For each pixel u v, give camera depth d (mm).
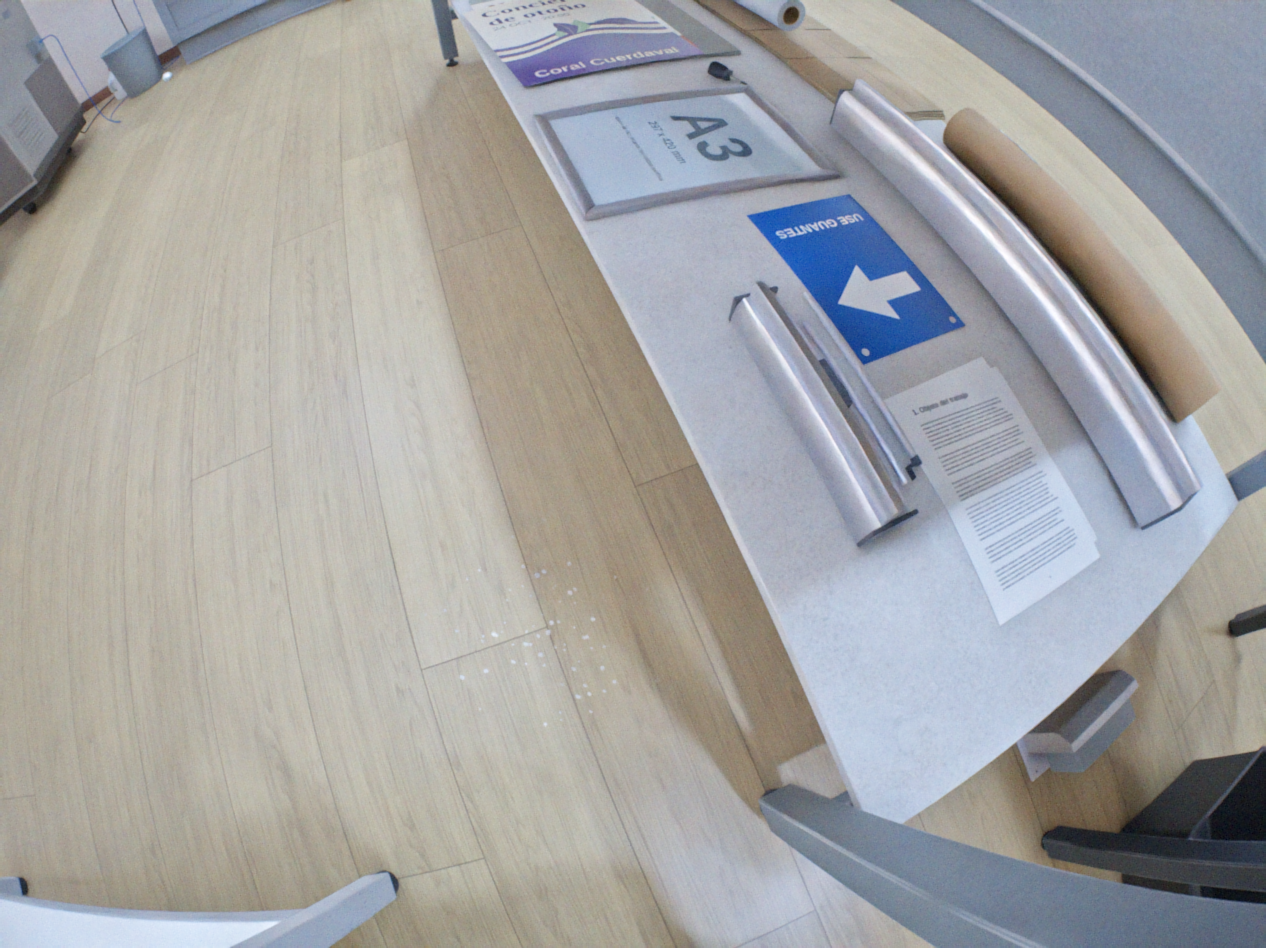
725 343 651
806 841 431
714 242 728
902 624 505
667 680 696
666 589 748
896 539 544
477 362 911
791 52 1010
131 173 1348
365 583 750
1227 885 222
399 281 1000
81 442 861
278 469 829
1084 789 581
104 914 331
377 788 626
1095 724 531
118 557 755
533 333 936
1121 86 58
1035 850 551
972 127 781
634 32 1045
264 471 828
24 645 664
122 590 729
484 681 695
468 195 1110
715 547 773
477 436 851
